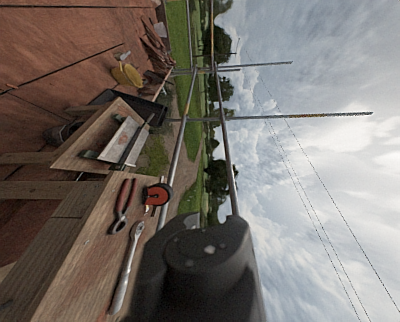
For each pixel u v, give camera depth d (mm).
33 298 161
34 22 504
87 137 428
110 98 876
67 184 295
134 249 309
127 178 313
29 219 337
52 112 560
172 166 730
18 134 459
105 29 849
